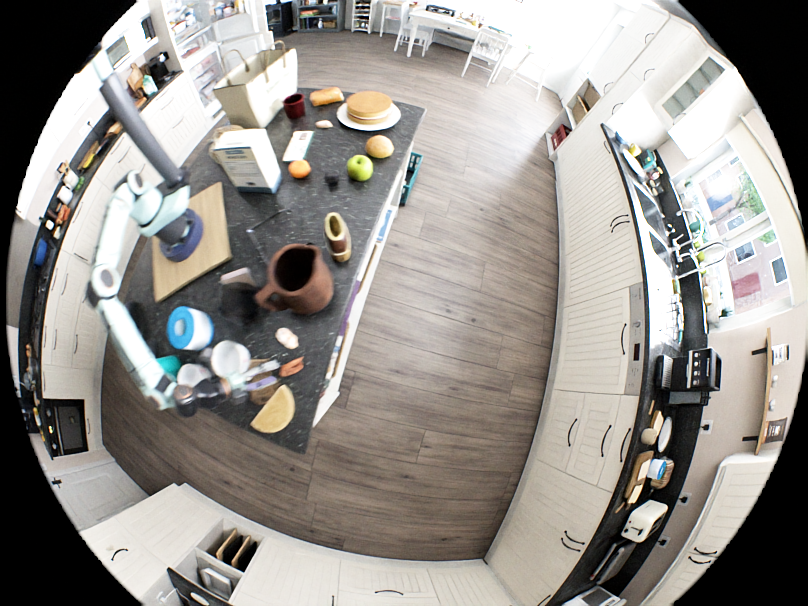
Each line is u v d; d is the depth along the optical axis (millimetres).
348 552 1097
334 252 575
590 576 435
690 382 539
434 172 1868
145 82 523
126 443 875
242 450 1178
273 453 1219
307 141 699
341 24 2409
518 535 1022
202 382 326
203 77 1164
